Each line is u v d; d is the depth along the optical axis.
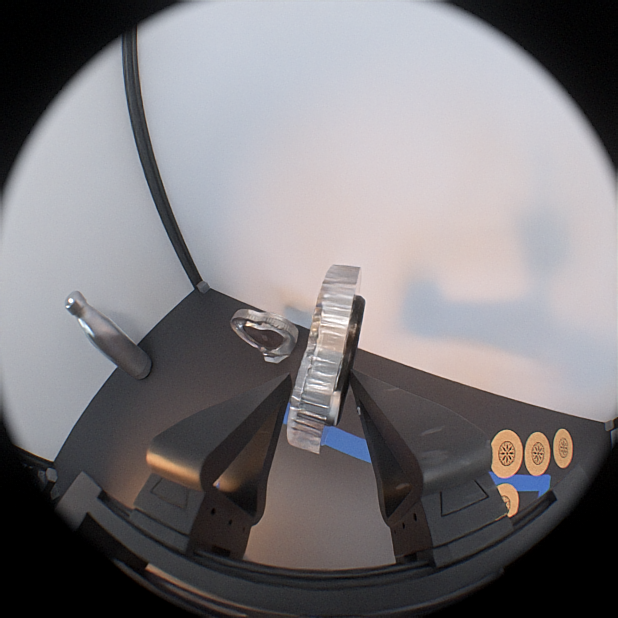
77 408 0.233
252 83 0.136
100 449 0.200
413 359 0.341
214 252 0.422
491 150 0.096
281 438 0.280
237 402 0.065
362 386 0.076
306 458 0.255
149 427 0.269
